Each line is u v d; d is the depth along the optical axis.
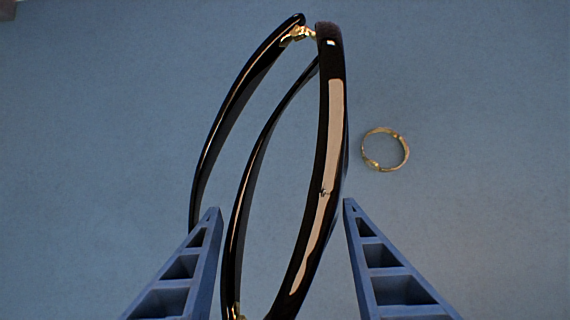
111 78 0.552
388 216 0.456
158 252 0.478
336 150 0.120
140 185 0.504
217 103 0.522
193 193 0.158
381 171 0.465
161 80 0.541
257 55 0.144
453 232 0.442
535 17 0.498
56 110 0.550
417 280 0.100
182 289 0.106
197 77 0.536
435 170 0.463
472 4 0.513
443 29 0.509
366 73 0.506
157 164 0.509
